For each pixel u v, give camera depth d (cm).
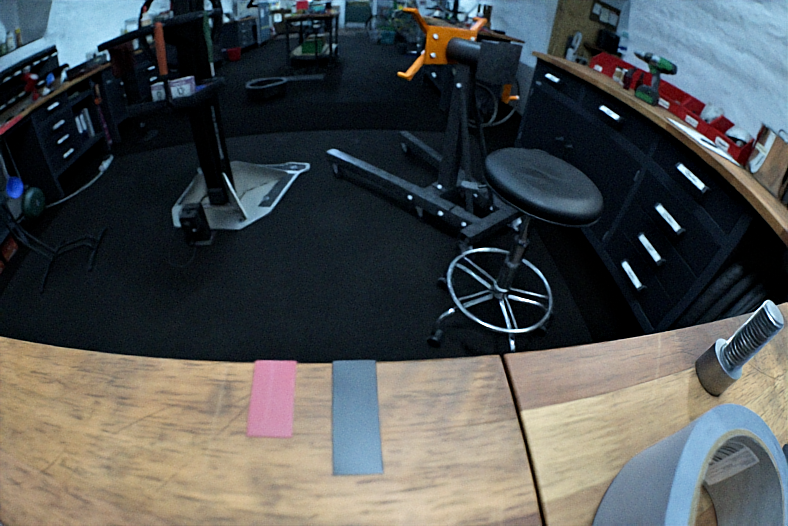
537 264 145.4
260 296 121.4
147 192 170.0
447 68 257.3
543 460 11.4
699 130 90.3
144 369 12.6
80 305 107.2
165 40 86.6
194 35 93.1
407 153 208.3
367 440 11.8
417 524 9.7
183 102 92.2
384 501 10.2
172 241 138.7
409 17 654.9
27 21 91.9
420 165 201.5
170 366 12.9
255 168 164.2
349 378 13.6
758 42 46.8
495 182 71.8
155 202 162.3
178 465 10.0
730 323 17.0
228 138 223.7
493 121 282.7
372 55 509.1
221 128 135.3
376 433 12.0
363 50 554.6
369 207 165.4
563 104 139.3
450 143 139.4
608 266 120.4
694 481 6.3
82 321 101.9
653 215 92.9
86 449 9.2
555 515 9.7
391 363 14.3
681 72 107.3
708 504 8.5
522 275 139.5
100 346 96.1
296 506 9.8
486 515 9.9
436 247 147.7
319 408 12.6
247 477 10.2
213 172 144.7
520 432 12.3
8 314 93.8
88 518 7.1
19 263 119.5
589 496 10.1
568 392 13.6
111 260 127.9
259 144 214.8
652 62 85.8
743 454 7.2
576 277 142.2
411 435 12.1
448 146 141.2
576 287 137.6
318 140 220.6
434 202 146.3
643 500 7.3
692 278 76.4
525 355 14.9
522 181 69.0
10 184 108.9
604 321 124.6
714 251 66.8
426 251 145.3
